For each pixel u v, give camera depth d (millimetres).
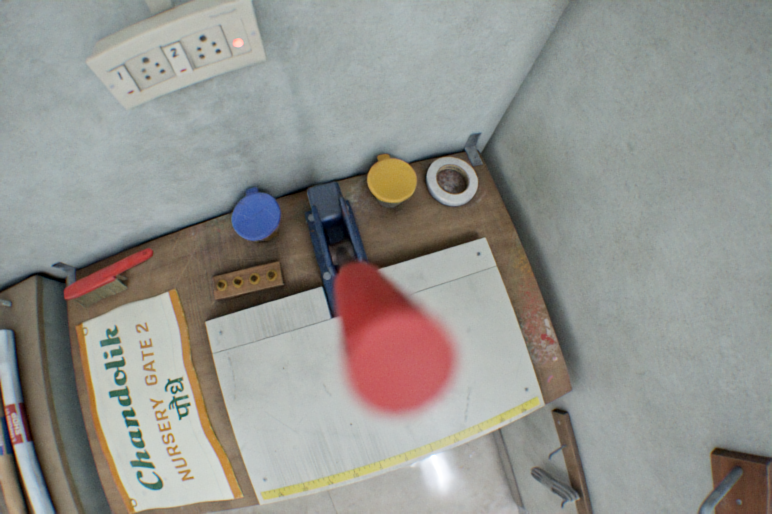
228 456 532
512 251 685
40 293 501
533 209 656
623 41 307
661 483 403
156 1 207
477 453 1279
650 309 409
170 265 615
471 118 628
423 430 546
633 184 386
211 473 516
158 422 530
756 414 232
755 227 222
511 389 576
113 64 223
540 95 511
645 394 441
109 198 451
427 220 686
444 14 355
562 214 568
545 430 839
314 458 517
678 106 274
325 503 1174
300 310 582
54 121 263
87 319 563
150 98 286
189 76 286
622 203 417
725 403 283
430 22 364
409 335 74
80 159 342
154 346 569
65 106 256
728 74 197
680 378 363
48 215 398
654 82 292
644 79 304
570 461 693
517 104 584
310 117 484
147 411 533
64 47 195
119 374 542
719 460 273
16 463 379
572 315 617
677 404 371
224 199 618
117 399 529
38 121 247
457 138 693
